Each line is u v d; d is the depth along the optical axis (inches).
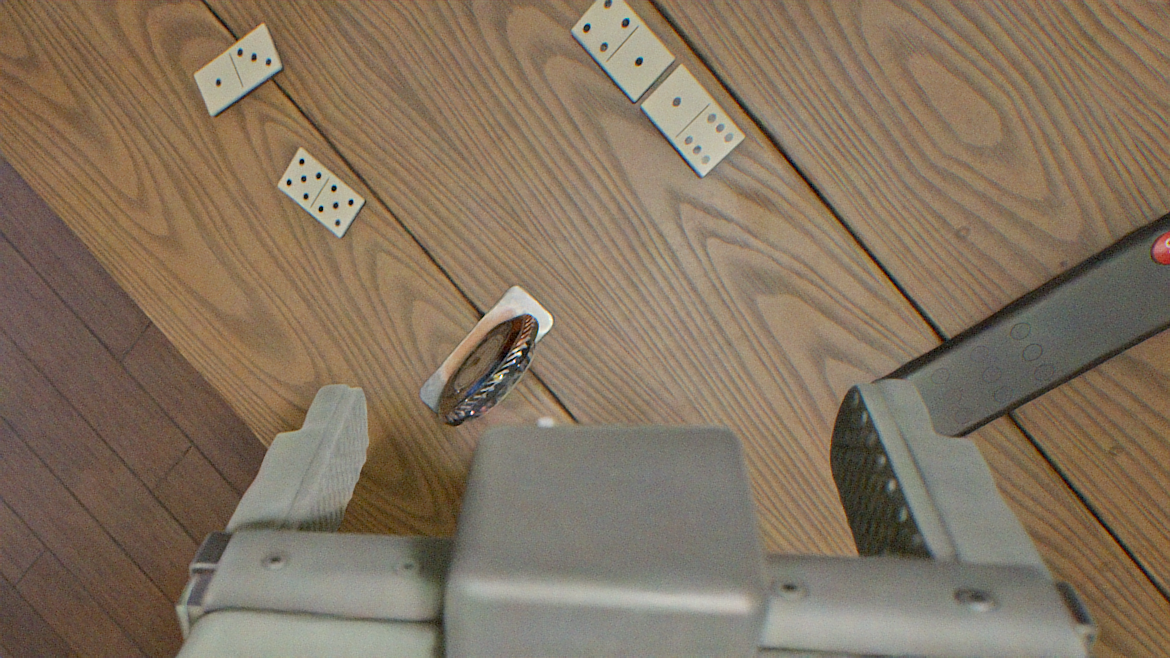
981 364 16.39
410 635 4.62
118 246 21.88
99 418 67.12
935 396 16.80
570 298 18.90
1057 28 14.97
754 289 17.73
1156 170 15.17
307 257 20.44
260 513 6.70
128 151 20.98
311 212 19.77
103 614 73.39
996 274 16.37
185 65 19.88
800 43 16.17
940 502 5.63
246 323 21.47
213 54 19.60
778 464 18.67
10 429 70.13
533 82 17.77
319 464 7.19
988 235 16.22
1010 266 16.27
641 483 3.92
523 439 4.35
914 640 4.13
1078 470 16.98
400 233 19.59
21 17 20.73
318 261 20.39
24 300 65.77
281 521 6.59
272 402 21.94
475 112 18.29
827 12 15.89
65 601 74.24
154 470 67.08
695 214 17.62
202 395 63.65
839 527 18.69
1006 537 5.29
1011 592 4.27
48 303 65.21
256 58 19.05
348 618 4.86
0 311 66.77
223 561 5.44
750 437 18.67
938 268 16.63
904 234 16.62
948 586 4.36
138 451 66.98
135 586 71.34
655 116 17.03
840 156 16.54
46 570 73.78
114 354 64.85
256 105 19.67
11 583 75.50
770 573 4.63
